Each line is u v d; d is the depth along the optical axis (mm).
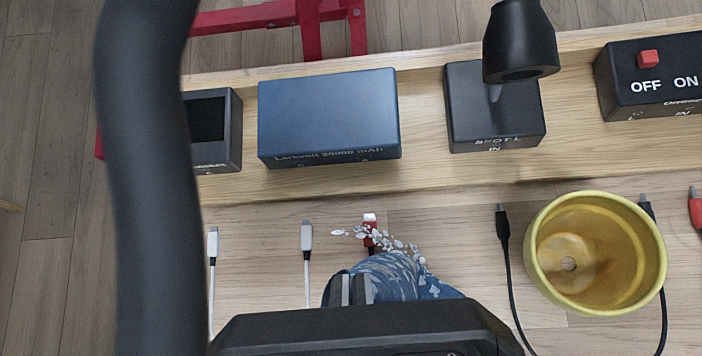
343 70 540
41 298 1539
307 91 523
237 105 558
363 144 497
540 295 486
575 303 392
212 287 533
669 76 469
